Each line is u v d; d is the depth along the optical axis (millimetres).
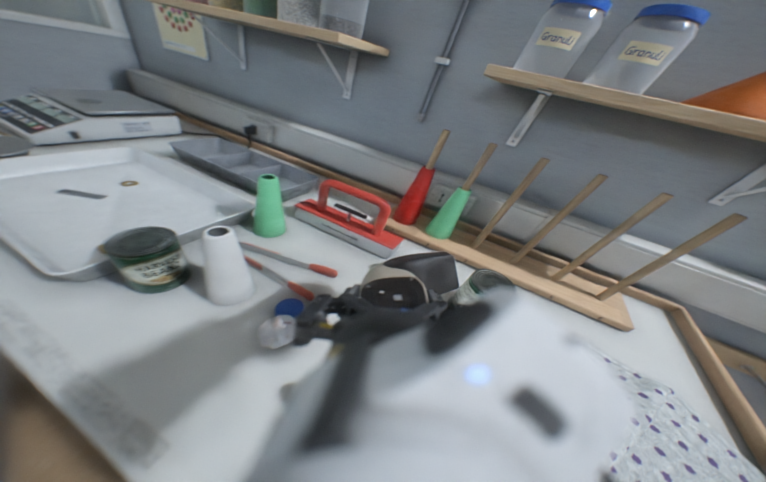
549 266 623
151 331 334
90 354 299
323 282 464
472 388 76
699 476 315
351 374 82
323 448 61
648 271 476
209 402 283
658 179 546
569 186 628
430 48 603
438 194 709
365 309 193
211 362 317
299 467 60
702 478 314
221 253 319
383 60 663
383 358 92
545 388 80
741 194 483
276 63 809
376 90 713
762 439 353
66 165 591
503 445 72
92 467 688
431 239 620
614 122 529
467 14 541
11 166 528
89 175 593
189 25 874
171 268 367
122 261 322
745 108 344
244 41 813
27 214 456
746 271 563
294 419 78
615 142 545
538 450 76
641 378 419
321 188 544
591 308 519
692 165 511
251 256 483
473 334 84
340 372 87
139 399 274
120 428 252
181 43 933
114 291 370
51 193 515
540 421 76
